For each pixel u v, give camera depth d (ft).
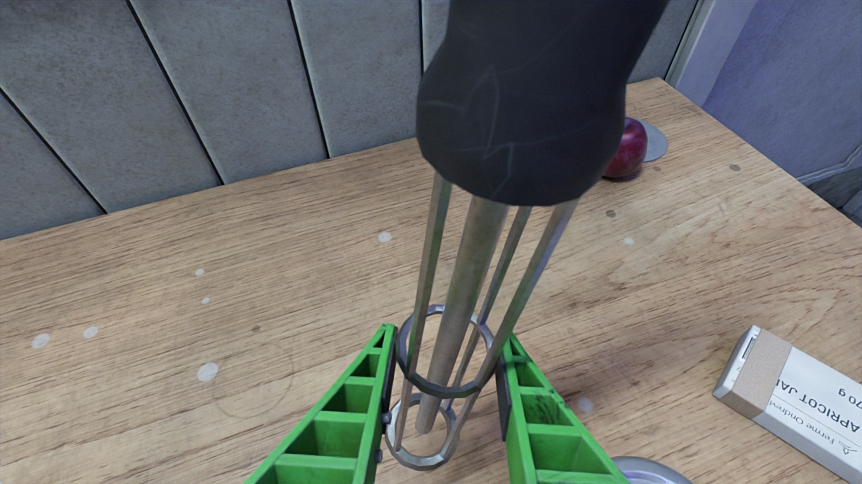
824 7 2.289
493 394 0.972
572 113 0.187
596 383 0.982
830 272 1.156
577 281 1.155
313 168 1.459
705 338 1.045
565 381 0.987
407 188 1.390
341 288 1.157
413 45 1.330
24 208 1.271
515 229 0.351
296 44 1.212
